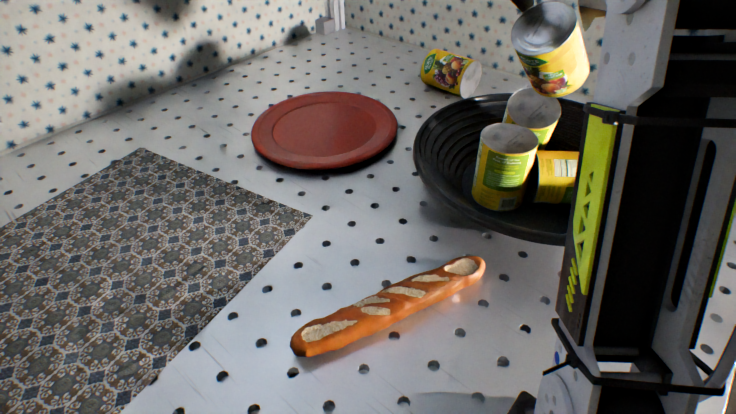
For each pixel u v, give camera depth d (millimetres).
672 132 234
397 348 463
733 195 212
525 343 464
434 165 636
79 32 782
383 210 633
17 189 692
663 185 244
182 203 654
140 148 774
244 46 1054
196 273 549
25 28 720
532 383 430
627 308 269
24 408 421
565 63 525
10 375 447
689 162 230
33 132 791
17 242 598
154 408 420
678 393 239
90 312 506
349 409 415
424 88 930
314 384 435
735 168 208
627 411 251
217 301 515
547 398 285
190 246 585
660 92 190
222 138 795
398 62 1038
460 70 846
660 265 254
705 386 229
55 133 820
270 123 806
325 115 830
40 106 783
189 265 559
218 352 464
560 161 589
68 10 755
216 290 527
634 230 253
